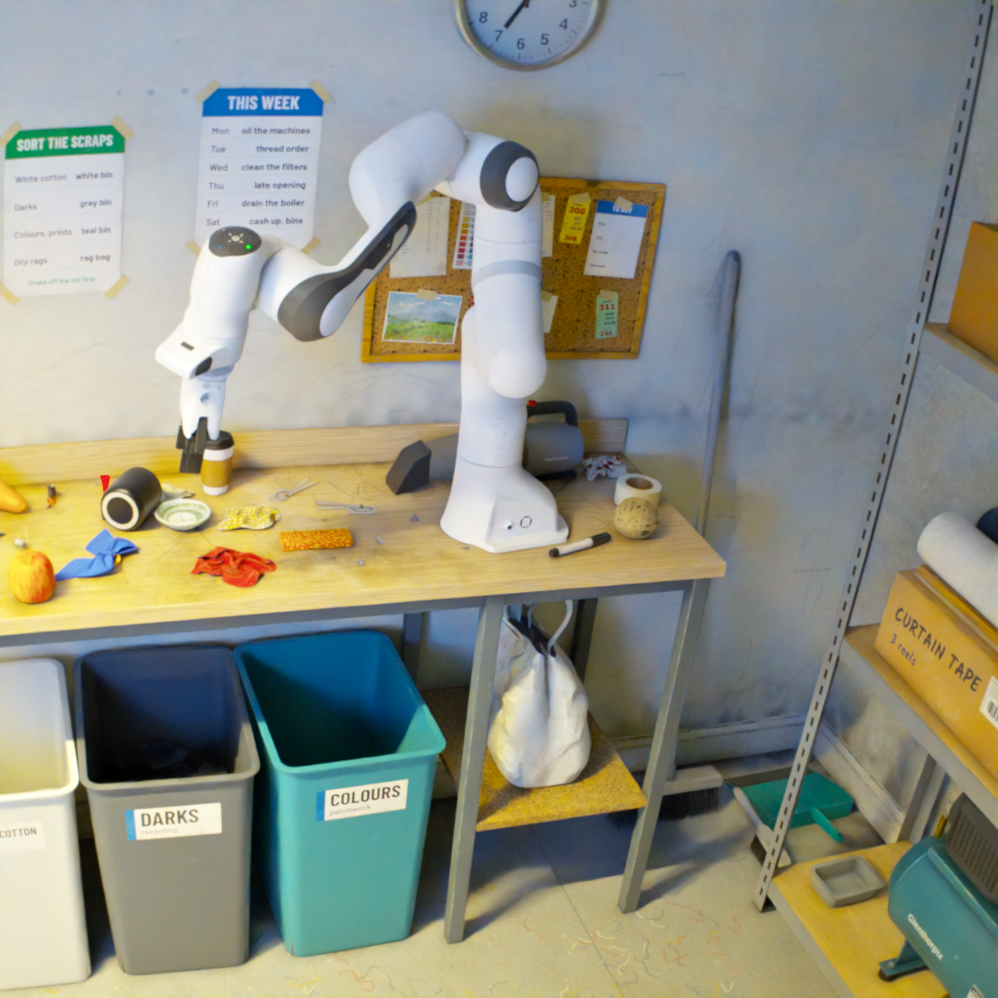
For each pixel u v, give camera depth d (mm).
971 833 2273
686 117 2329
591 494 2465
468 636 2784
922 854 2417
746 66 2312
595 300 2461
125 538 2092
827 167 2493
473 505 2204
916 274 2711
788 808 2654
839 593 3126
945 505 2768
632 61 2230
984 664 2102
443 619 2737
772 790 3176
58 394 2166
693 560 2292
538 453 2424
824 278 2633
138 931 2307
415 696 2453
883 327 2755
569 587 2200
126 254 2084
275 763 2221
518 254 1984
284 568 2078
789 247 2563
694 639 2393
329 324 1663
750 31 2274
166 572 2018
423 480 2360
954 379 2694
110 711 2477
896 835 3014
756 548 2952
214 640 2555
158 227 2081
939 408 2753
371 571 2108
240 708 2341
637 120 2298
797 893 2714
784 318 2650
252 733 2284
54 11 1805
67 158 1950
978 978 2213
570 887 2790
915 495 2865
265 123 2052
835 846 3024
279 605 2009
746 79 2327
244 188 2101
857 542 2357
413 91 2120
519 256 1986
